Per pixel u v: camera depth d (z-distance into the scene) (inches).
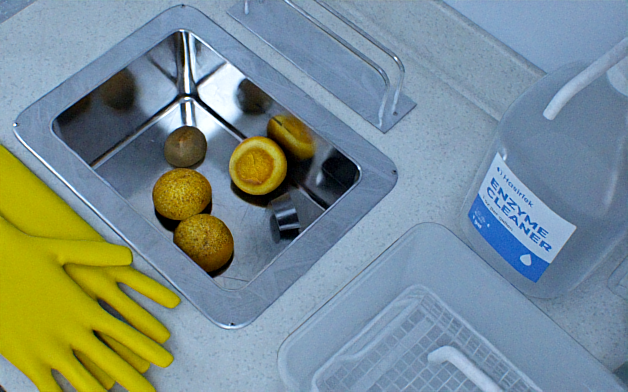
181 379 32.40
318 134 38.50
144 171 43.21
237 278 40.56
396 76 40.60
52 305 31.75
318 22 37.97
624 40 23.99
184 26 41.13
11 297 31.79
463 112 39.79
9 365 32.19
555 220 30.13
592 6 32.15
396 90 38.79
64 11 41.27
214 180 43.22
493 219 33.35
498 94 38.76
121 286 34.18
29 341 30.97
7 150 36.42
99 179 36.49
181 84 44.64
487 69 38.19
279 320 33.91
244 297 34.18
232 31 41.32
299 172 42.46
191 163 43.43
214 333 33.44
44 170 36.66
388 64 40.94
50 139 37.34
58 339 31.27
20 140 37.23
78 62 39.74
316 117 38.92
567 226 29.93
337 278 35.02
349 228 36.15
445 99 40.10
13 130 37.57
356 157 37.96
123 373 30.80
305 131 39.20
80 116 39.50
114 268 33.74
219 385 32.39
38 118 37.86
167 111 45.14
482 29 37.29
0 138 37.33
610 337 34.48
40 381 30.50
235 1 42.32
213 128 44.83
